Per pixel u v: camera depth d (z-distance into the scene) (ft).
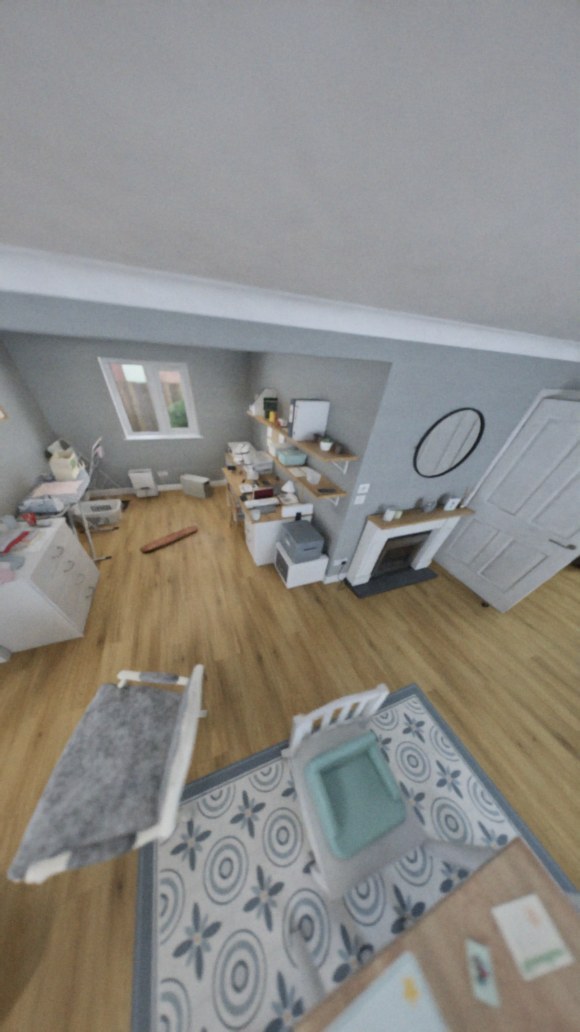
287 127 0.924
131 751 3.595
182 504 12.823
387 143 0.960
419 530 7.628
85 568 7.319
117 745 3.641
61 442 10.984
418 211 1.347
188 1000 2.914
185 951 3.154
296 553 7.265
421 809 4.303
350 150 1.002
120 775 3.384
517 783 4.656
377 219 1.443
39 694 5.410
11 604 5.174
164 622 7.055
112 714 3.952
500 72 0.715
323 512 7.793
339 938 3.285
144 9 0.635
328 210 1.392
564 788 4.636
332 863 2.978
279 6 0.614
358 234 1.616
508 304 2.872
